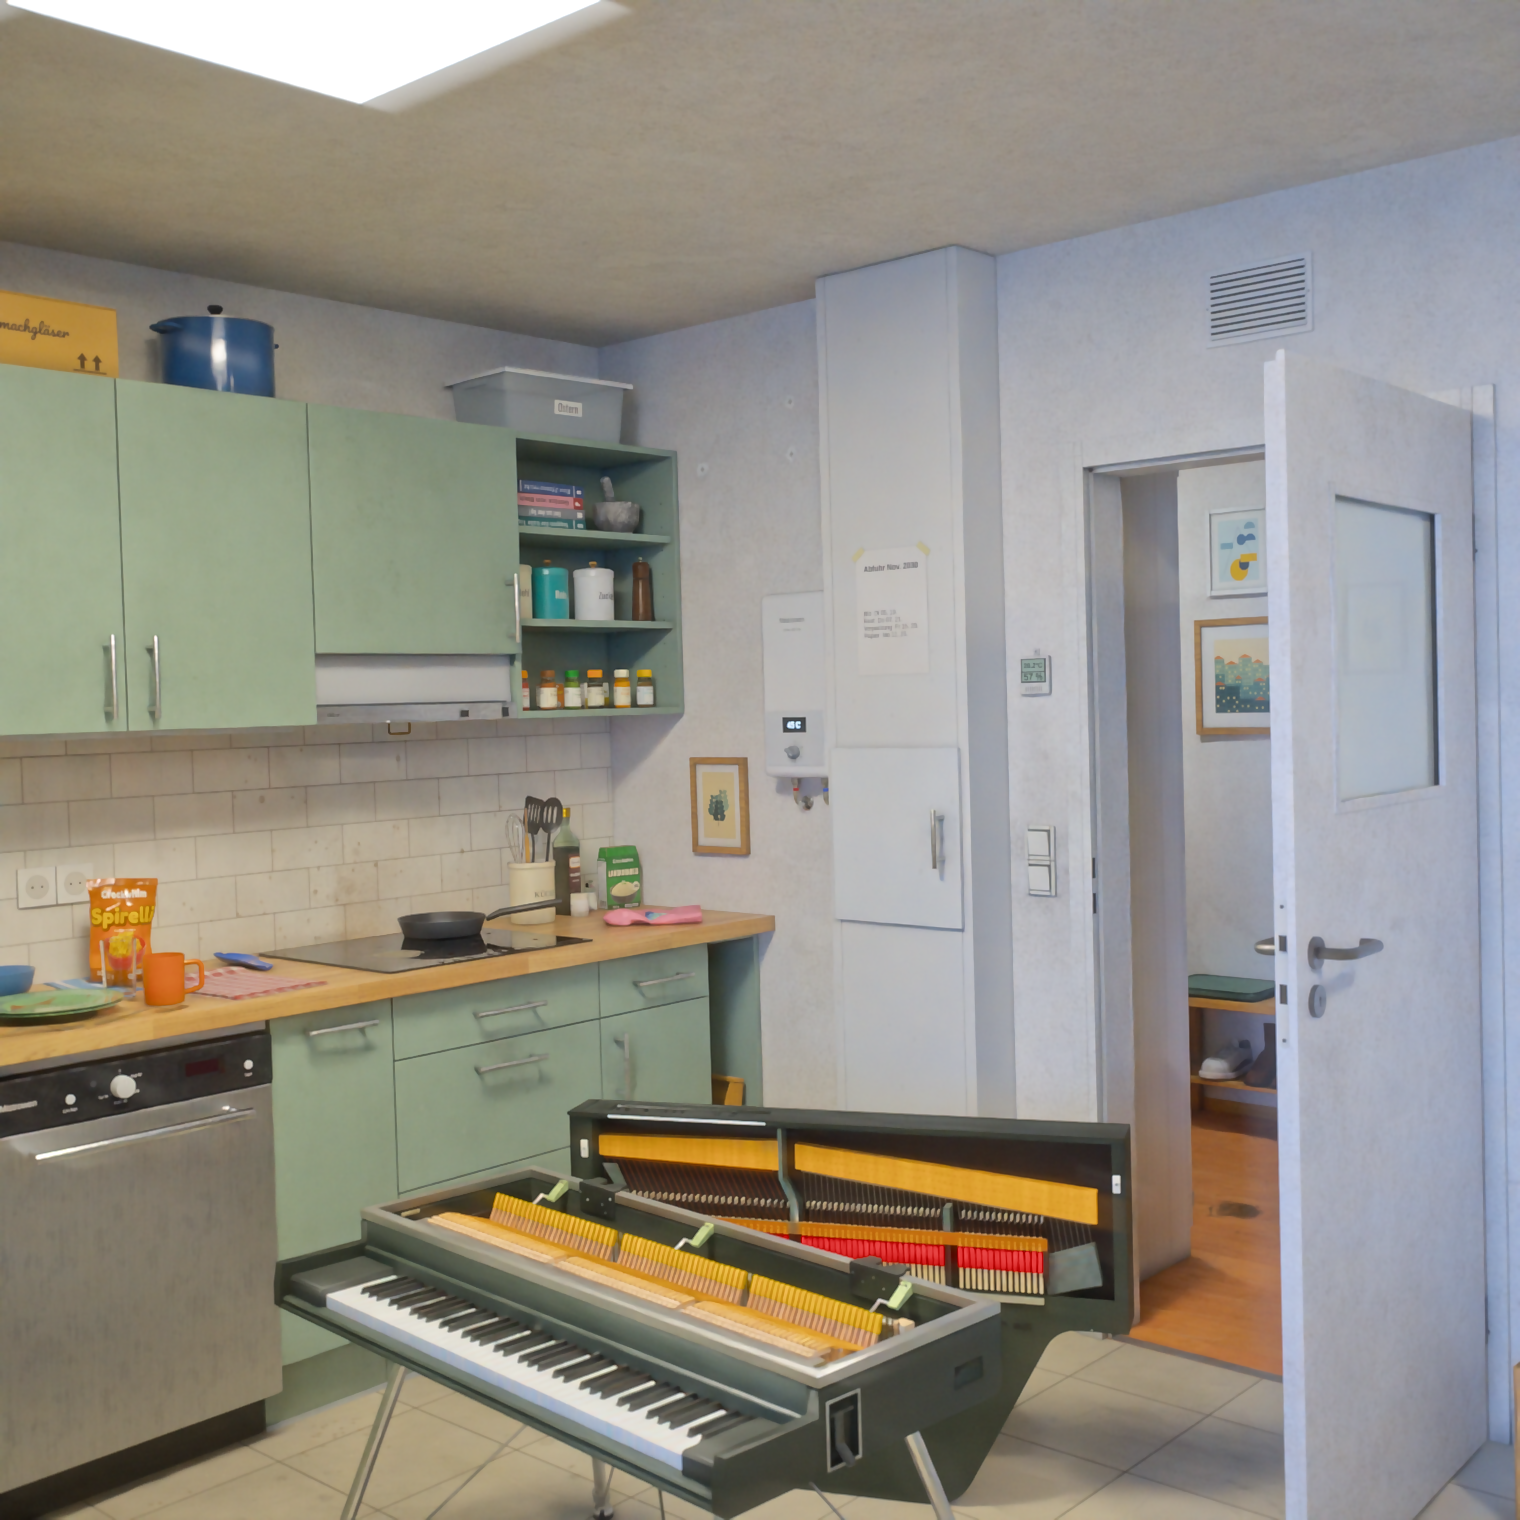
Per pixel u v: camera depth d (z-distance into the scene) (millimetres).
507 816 4695
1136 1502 3152
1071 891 3953
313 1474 3362
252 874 4116
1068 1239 3117
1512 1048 3325
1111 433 3856
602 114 3001
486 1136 3910
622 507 4698
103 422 3494
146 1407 3283
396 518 4025
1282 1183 2707
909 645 4052
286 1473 3370
